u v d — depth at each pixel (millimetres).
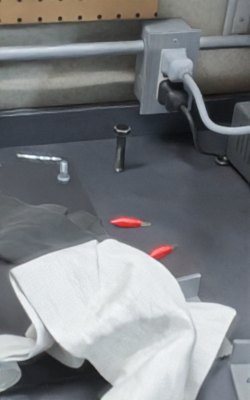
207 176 1061
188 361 695
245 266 911
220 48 1072
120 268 727
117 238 935
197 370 749
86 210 968
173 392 670
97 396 737
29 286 706
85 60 1060
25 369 752
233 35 1078
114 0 997
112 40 1055
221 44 1067
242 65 1139
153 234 947
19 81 1049
